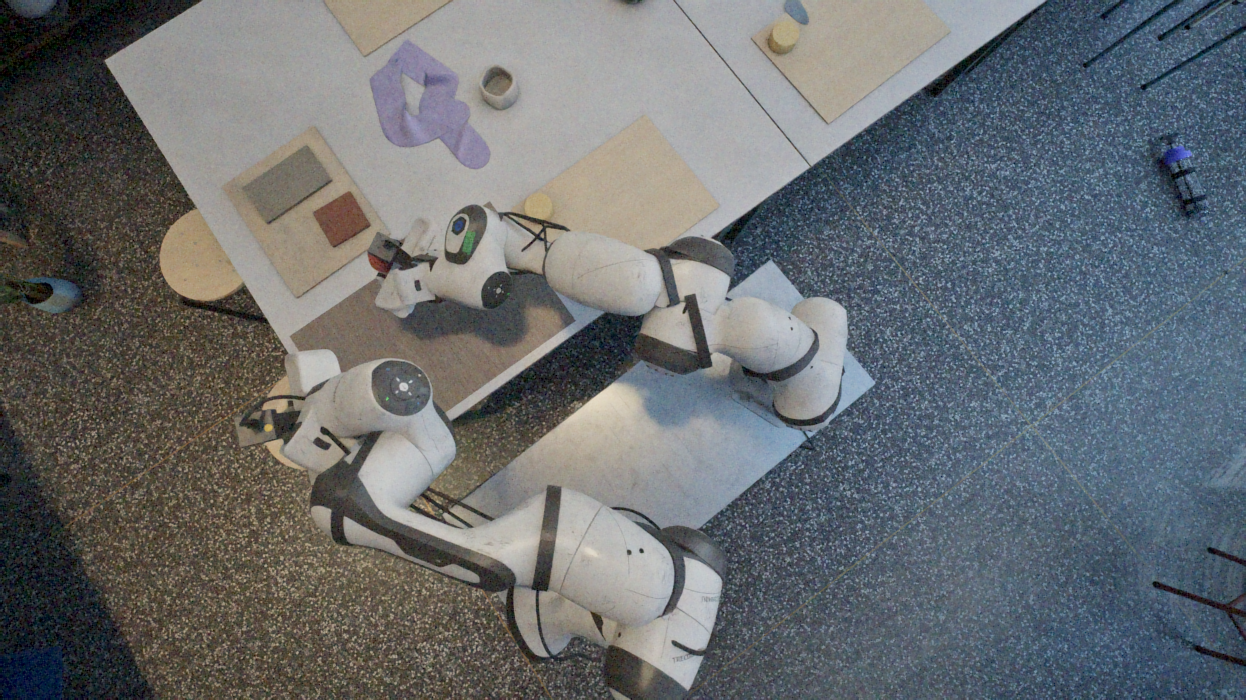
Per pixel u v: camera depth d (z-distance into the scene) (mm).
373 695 1685
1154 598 1701
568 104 1125
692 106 1121
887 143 1930
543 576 499
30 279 1762
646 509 1170
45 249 1907
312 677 1694
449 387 1042
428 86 1130
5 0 1784
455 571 500
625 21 1151
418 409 547
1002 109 1944
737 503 1756
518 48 1145
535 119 1121
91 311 1873
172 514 1771
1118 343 1818
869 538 1736
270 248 1080
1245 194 1888
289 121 1126
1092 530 1732
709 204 1086
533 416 1804
